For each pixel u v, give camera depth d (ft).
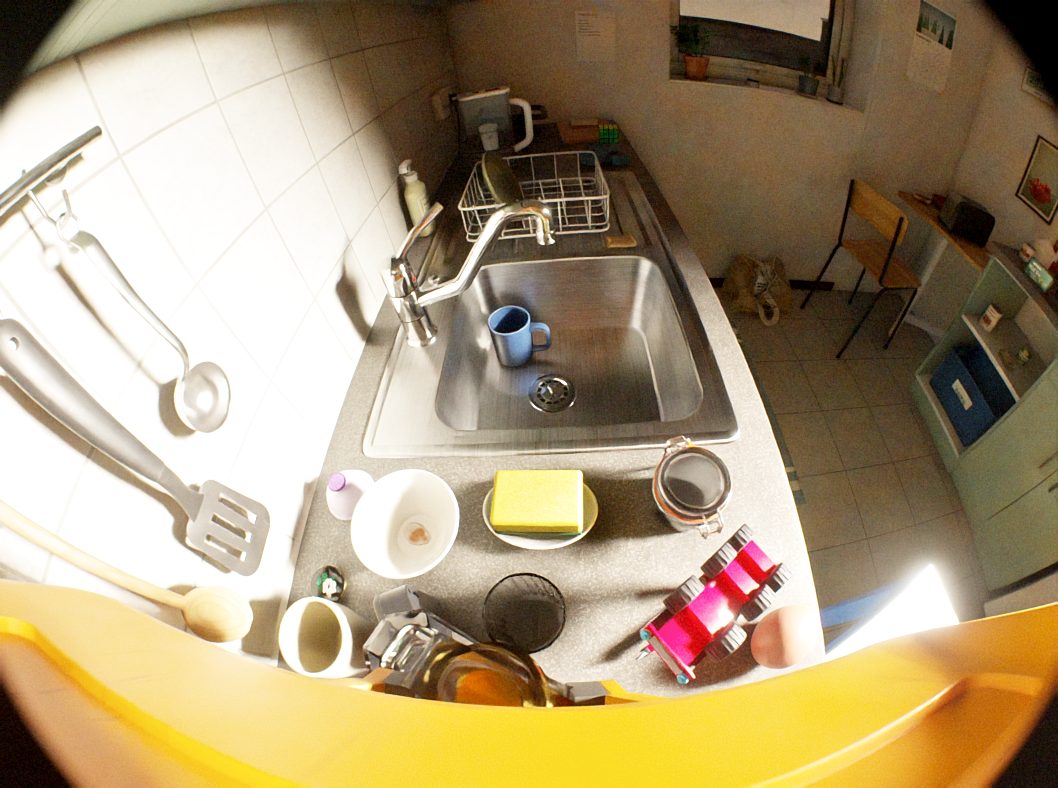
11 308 0.324
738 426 1.485
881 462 4.080
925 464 3.882
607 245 2.399
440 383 1.823
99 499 0.566
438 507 1.341
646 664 1.020
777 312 5.720
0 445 0.301
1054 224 1.839
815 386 4.999
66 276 0.469
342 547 1.366
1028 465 2.118
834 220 5.116
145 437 0.742
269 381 1.315
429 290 1.779
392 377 1.875
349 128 1.775
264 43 0.965
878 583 3.179
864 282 6.012
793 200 4.996
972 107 2.570
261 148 1.136
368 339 2.092
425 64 2.845
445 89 3.231
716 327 1.850
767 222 5.400
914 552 3.242
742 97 3.878
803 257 5.824
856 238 5.290
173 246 0.817
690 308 1.936
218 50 0.757
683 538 1.259
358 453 1.630
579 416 2.272
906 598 1.129
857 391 4.828
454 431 1.639
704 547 1.226
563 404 2.324
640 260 2.278
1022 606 1.709
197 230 0.905
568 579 1.228
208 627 0.706
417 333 1.921
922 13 1.867
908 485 3.782
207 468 0.973
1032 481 2.025
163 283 0.798
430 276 2.226
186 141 0.771
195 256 0.913
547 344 2.471
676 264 2.182
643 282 2.374
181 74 0.651
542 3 3.182
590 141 3.770
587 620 1.135
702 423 1.520
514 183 2.731
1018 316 2.946
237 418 1.132
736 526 1.251
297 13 1.084
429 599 1.108
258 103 1.051
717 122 4.243
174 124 0.701
